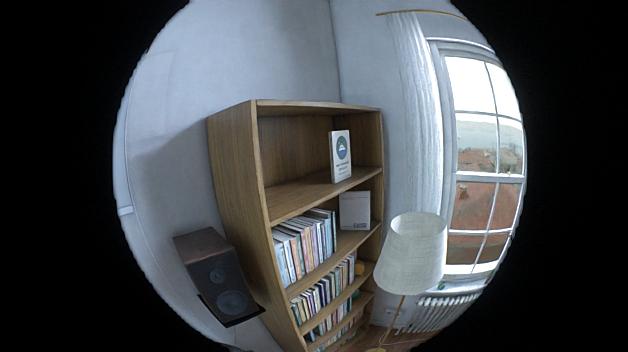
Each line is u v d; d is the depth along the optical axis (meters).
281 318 0.659
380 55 1.136
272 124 0.923
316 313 0.836
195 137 0.656
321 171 1.170
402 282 0.615
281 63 0.954
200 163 0.680
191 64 0.588
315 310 0.837
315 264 0.805
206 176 0.702
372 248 1.258
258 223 0.555
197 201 0.669
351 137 1.226
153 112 0.493
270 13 0.842
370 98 1.247
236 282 0.530
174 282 0.509
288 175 1.014
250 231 0.597
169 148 0.570
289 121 1.002
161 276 0.455
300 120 1.060
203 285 0.438
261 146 0.883
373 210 1.215
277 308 0.643
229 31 0.688
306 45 1.081
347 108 0.834
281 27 0.919
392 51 1.080
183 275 0.564
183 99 0.594
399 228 0.848
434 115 0.918
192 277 0.416
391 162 1.241
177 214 0.594
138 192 0.449
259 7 0.777
